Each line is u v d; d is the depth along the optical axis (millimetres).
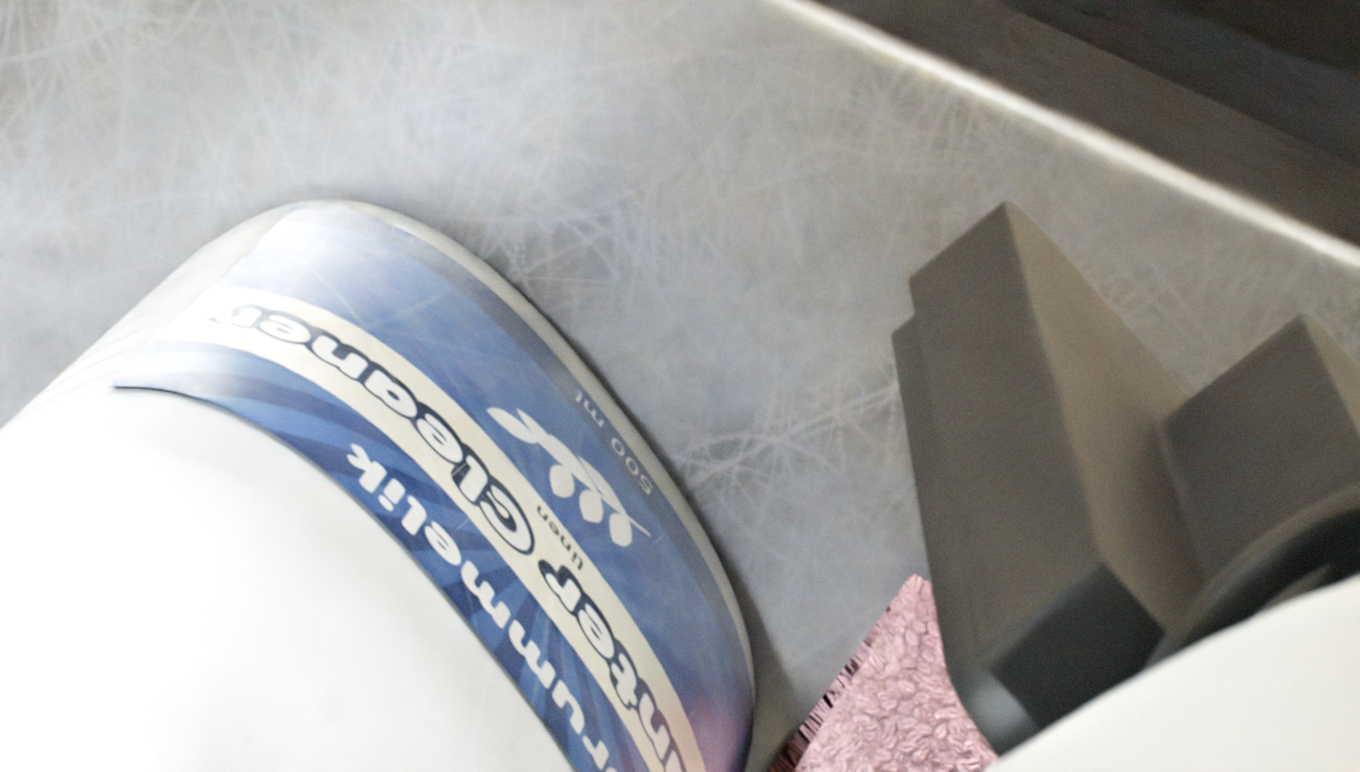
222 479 304
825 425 382
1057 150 370
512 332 367
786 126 373
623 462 370
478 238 382
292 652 295
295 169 383
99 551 294
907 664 377
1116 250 372
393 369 339
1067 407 124
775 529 387
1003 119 370
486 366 356
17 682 284
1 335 394
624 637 344
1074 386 128
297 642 296
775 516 386
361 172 382
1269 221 369
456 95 378
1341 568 108
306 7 378
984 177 372
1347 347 371
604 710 330
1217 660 72
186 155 385
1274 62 537
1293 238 369
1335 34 576
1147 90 394
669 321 382
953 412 129
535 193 380
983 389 129
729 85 373
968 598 115
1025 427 123
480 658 314
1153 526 122
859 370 380
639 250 380
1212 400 135
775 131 374
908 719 377
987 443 125
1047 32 399
